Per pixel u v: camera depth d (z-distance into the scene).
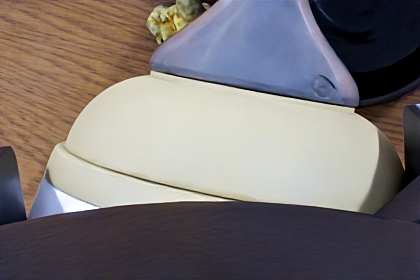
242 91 0.152
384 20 0.435
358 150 0.150
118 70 0.479
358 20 0.439
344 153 0.147
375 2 0.436
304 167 0.142
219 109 0.146
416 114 0.150
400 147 0.453
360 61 0.439
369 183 0.148
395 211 0.089
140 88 0.157
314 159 0.143
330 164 0.144
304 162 0.143
